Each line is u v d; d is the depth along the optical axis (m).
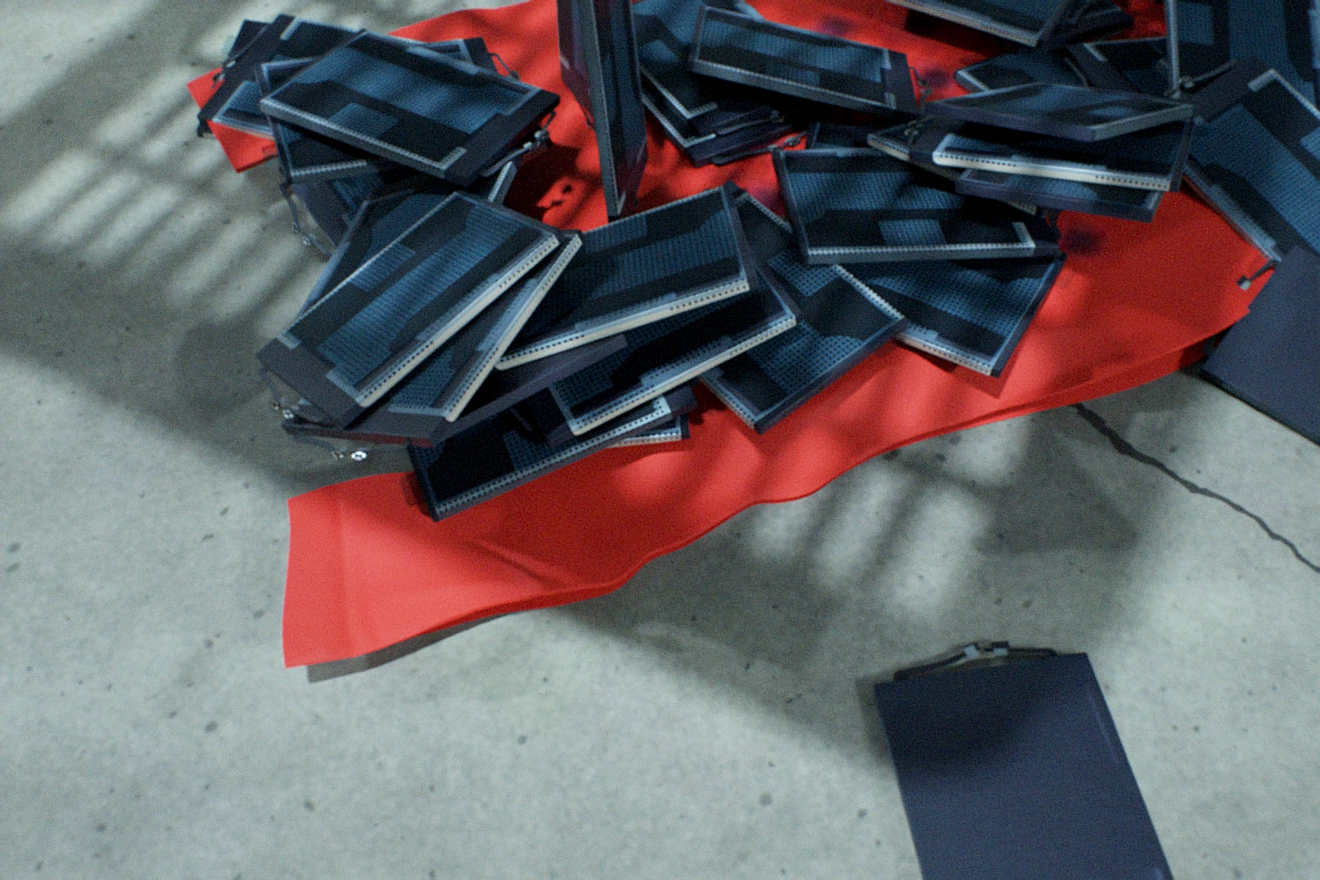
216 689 0.358
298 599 0.358
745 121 0.478
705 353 0.380
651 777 0.339
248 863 0.327
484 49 0.477
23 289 0.460
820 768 0.339
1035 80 0.492
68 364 0.437
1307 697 0.347
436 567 0.368
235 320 0.447
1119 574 0.373
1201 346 0.424
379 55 0.458
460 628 0.368
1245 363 0.411
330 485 0.384
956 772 0.332
